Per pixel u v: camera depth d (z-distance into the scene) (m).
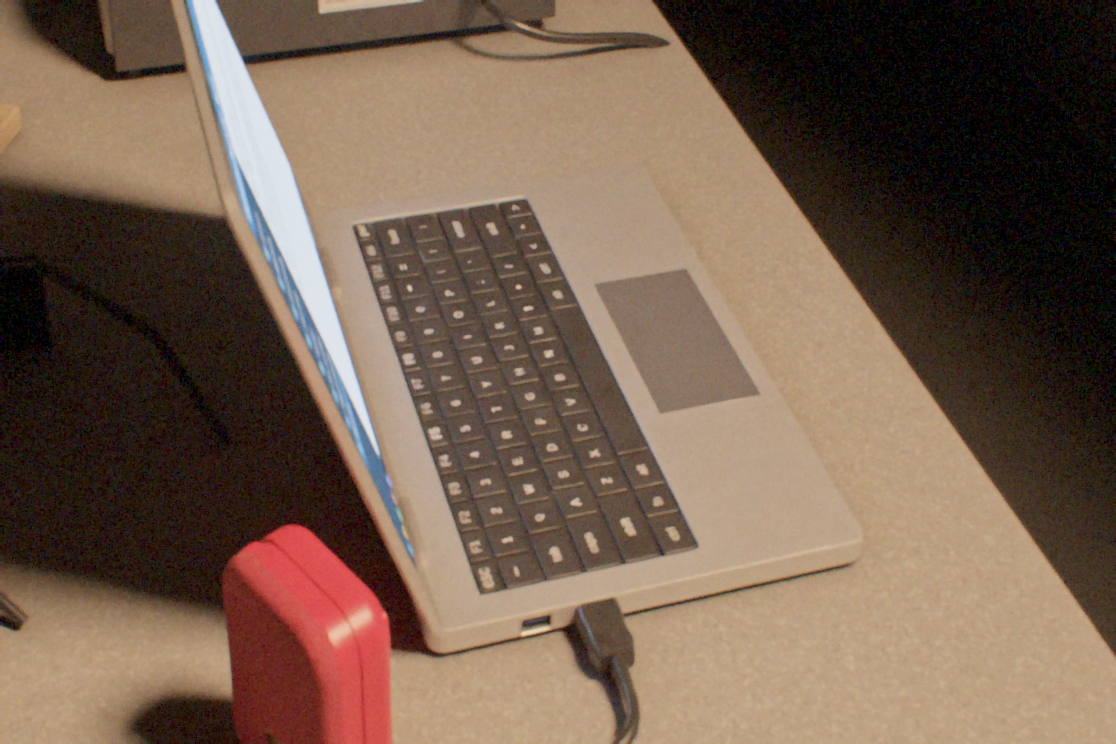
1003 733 0.709
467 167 1.032
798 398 0.874
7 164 1.018
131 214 0.981
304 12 1.105
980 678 0.732
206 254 0.954
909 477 0.830
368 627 0.620
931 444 0.849
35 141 1.038
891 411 0.868
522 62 1.135
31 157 1.024
